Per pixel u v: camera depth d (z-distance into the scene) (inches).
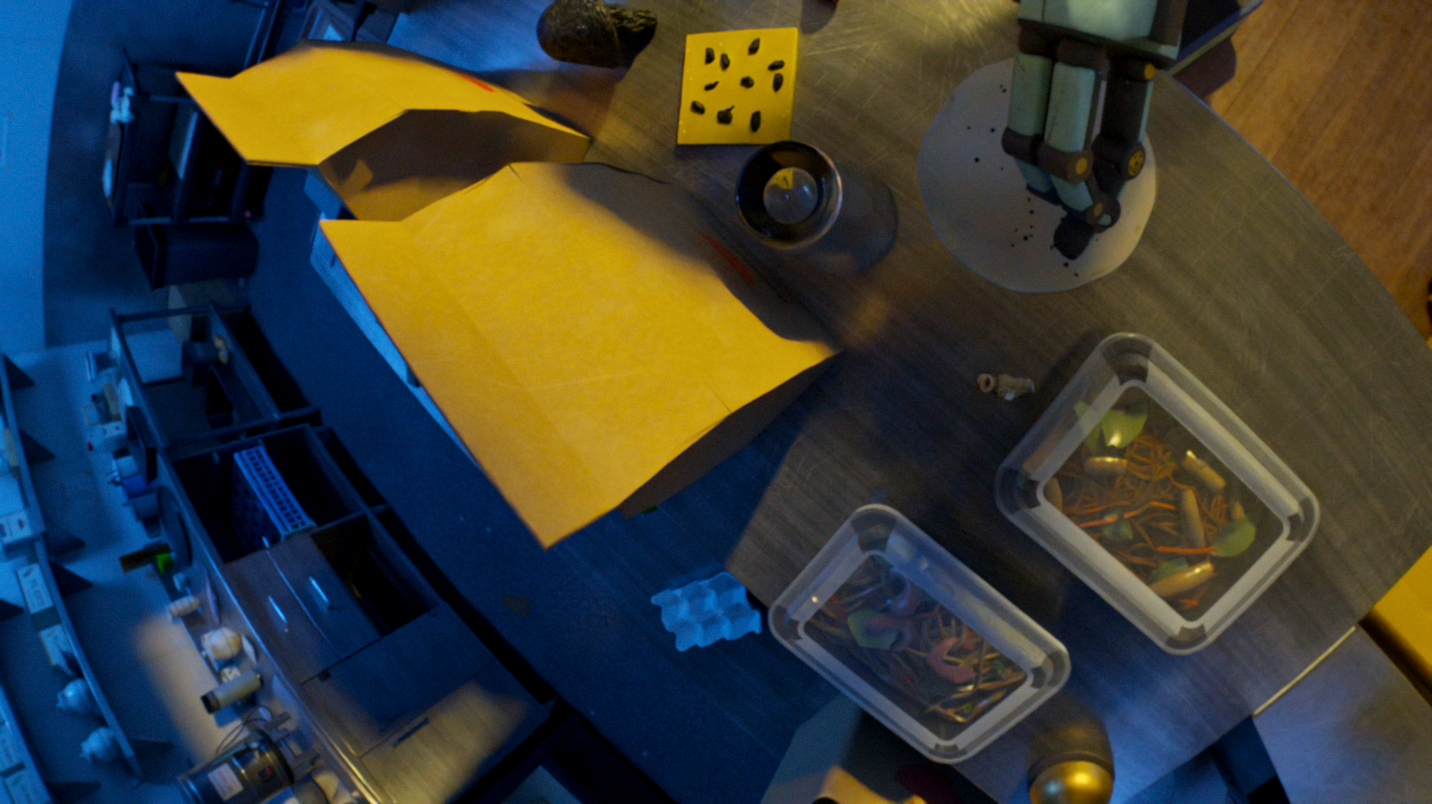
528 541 85.84
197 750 62.76
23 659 50.37
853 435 19.16
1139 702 16.67
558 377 10.98
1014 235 15.90
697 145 19.22
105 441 81.80
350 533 93.70
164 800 53.98
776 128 17.73
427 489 93.81
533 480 9.33
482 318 11.04
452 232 11.60
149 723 60.01
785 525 20.80
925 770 24.66
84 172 73.21
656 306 12.31
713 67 18.07
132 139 68.31
